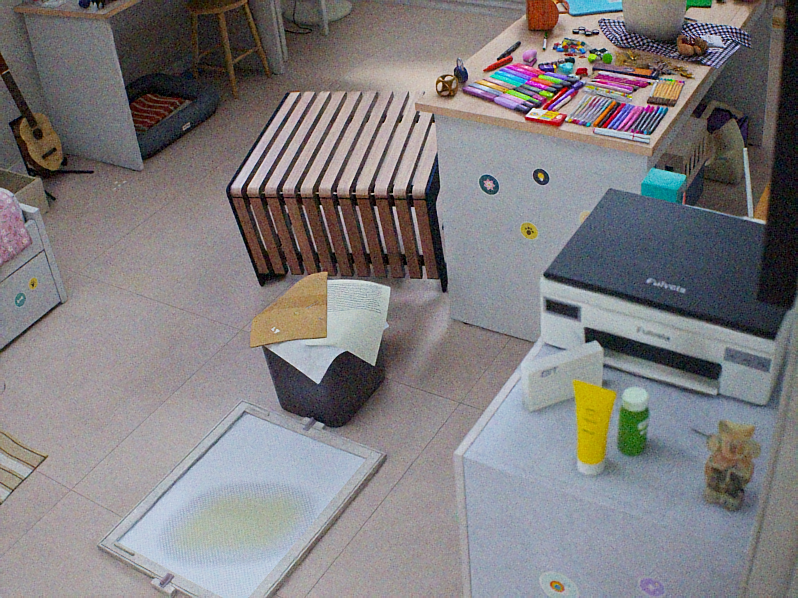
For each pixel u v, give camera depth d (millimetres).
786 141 945
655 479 1389
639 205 1702
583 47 2939
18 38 4129
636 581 1417
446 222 2967
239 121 4518
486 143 2727
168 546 2530
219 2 4560
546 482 1411
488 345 3065
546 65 2826
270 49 4828
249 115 4558
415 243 3141
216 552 2501
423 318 3206
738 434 1260
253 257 3319
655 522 1327
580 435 1382
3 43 4066
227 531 2556
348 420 2851
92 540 2575
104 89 4054
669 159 3308
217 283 3486
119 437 2897
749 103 3795
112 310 3424
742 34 2955
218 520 2590
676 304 1473
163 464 2789
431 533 2495
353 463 2713
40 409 3033
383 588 2369
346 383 2777
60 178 4282
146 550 2525
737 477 1282
